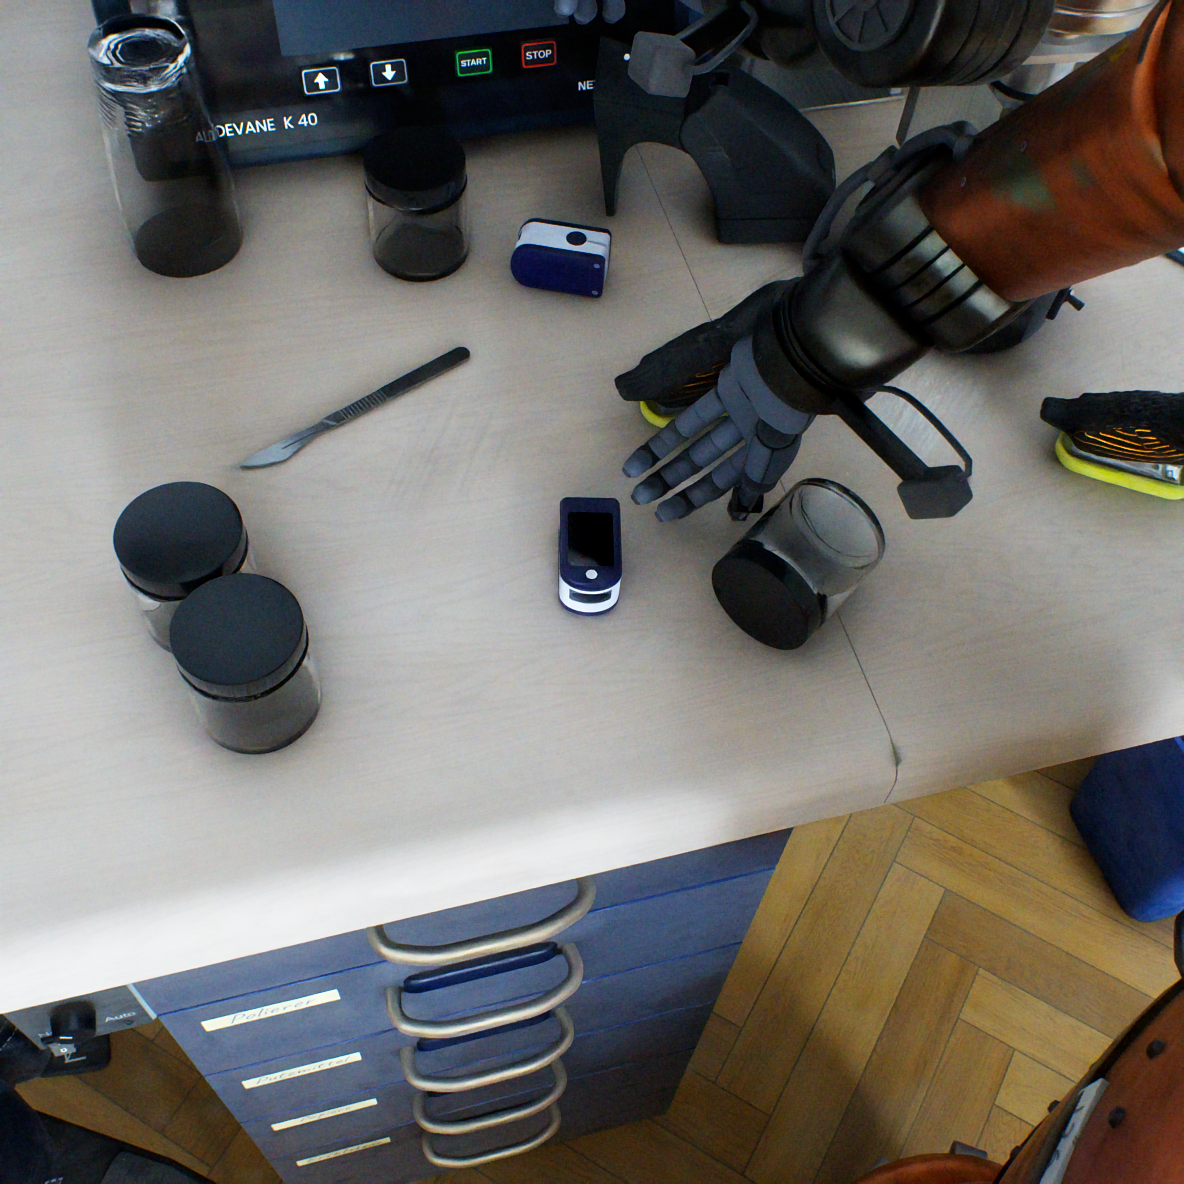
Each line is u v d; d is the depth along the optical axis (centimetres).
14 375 78.0
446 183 78.2
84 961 60.9
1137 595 73.6
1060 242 42.1
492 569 72.3
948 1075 152.5
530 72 86.6
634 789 65.7
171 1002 75.5
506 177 89.4
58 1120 133.6
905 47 48.7
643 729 67.5
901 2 48.2
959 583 73.4
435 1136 121.5
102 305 81.3
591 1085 120.9
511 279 84.3
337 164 89.3
